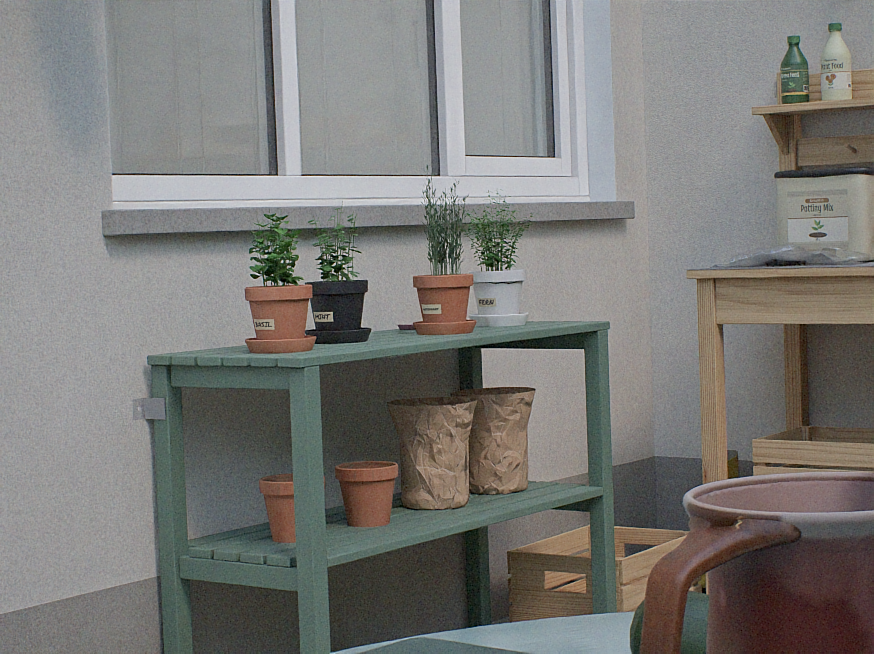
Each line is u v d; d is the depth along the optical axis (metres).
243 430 3.653
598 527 4.013
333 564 3.258
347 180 4.046
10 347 3.175
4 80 3.164
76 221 3.297
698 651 0.744
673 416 4.931
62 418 3.270
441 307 3.729
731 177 4.783
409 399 3.891
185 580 3.440
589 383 4.003
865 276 4.050
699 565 0.582
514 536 4.424
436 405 3.901
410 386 4.094
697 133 4.834
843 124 4.588
